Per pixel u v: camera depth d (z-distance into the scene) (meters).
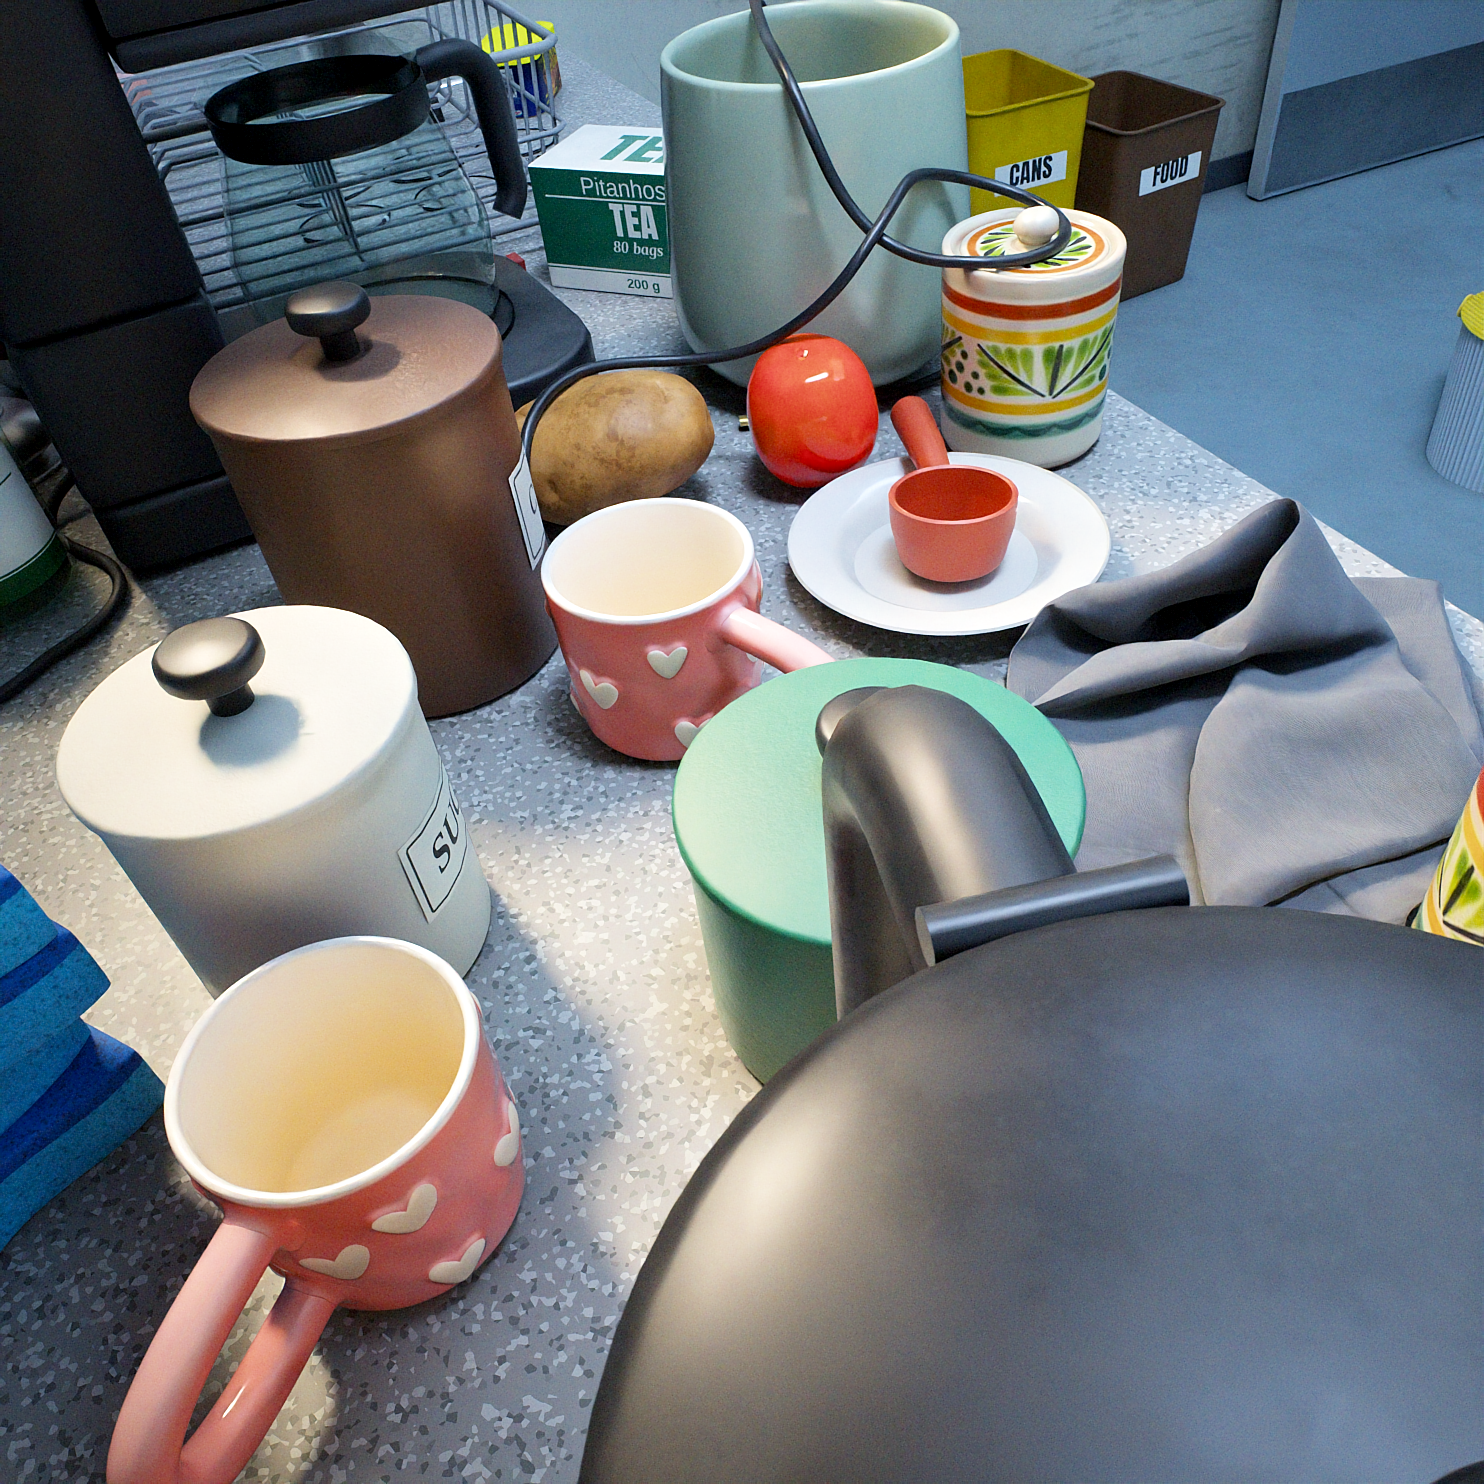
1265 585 0.420
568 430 0.533
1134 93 2.605
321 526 0.427
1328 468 2.115
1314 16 2.657
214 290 0.771
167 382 0.532
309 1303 0.299
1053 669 0.471
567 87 1.077
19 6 0.434
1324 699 0.418
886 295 0.577
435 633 0.463
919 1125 0.113
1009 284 0.514
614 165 0.714
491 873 0.432
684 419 0.535
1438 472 2.074
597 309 0.750
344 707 0.337
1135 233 2.514
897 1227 0.106
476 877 0.401
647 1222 0.336
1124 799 0.415
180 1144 0.282
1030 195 0.556
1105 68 2.665
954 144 0.562
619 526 0.460
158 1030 0.397
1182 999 0.120
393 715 0.336
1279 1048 0.114
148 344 0.519
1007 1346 0.097
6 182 0.463
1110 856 0.403
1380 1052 0.113
